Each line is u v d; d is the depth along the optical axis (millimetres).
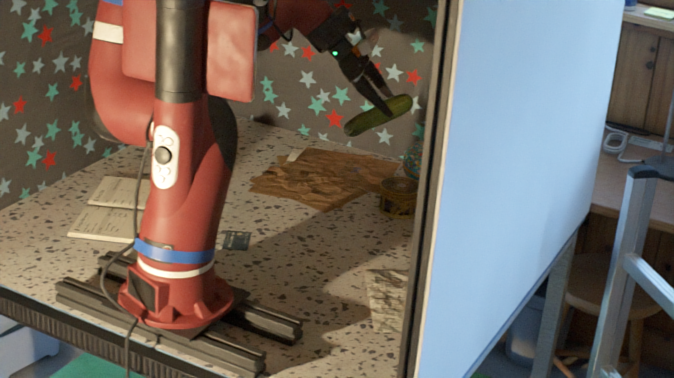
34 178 2410
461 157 1545
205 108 1849
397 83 2670
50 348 3082
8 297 2008
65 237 2240
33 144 2378
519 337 3191
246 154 2708
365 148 2777
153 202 1835
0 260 2129
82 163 2556
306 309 2043
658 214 2521
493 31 1536
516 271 2019
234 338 1933
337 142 2813
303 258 2228
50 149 2436
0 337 2871
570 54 1984
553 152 2048
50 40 2341
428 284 1565
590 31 2088
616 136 2951
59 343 3172
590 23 2072
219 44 1750
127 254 2192
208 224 1852
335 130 2804
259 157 2695
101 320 1954
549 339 2635
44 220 2304
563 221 2290
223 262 2190
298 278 2150
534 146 1906
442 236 1558
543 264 2218
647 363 3267
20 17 2235
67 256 2166
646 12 2818
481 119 1586
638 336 2928
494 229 1802
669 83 2971
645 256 3175
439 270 1586
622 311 2273
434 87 1457
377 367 1877
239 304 1978
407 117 2688
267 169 2626
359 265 2216
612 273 2232
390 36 2637
